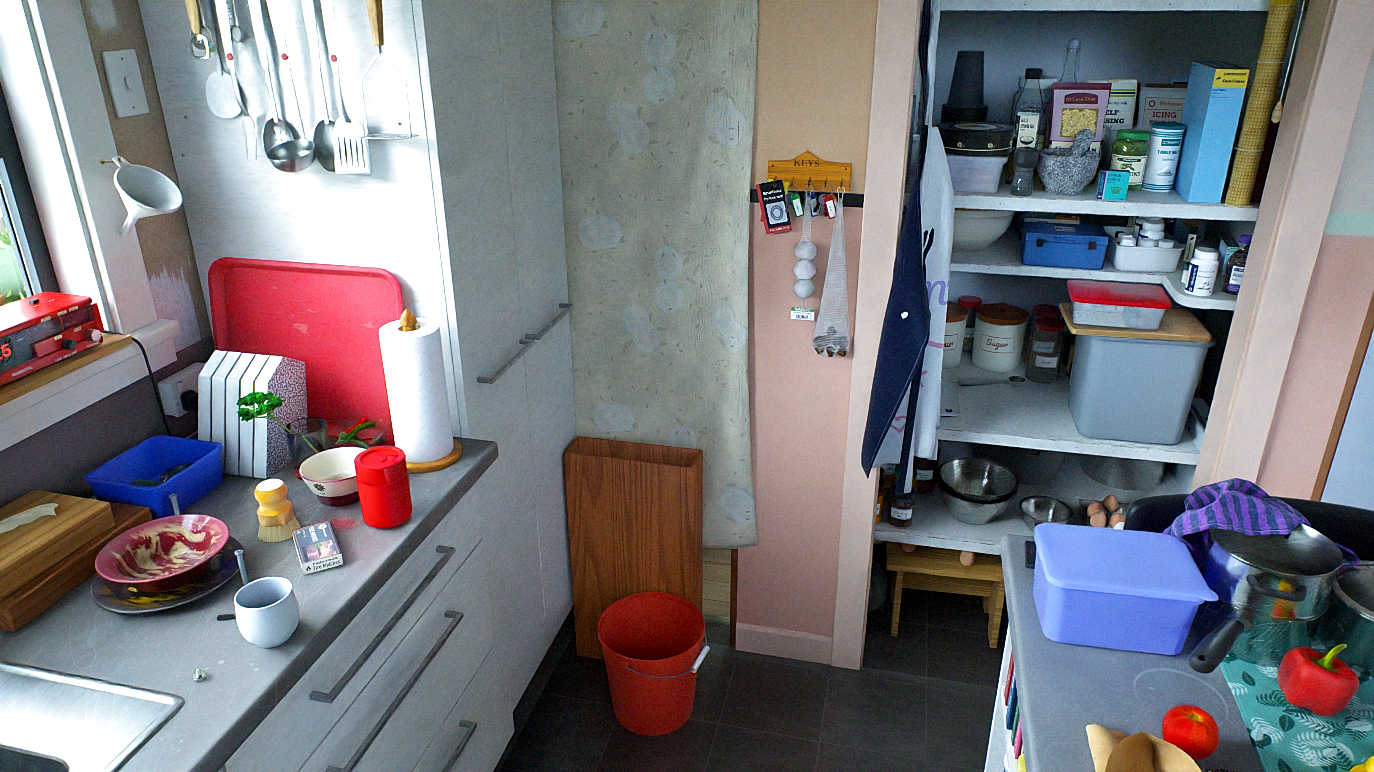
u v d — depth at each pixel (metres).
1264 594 1.218
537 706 2.496
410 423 1.732
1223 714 1.207
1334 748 1.151
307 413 1.909
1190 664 1.172
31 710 1.194
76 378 1.586
